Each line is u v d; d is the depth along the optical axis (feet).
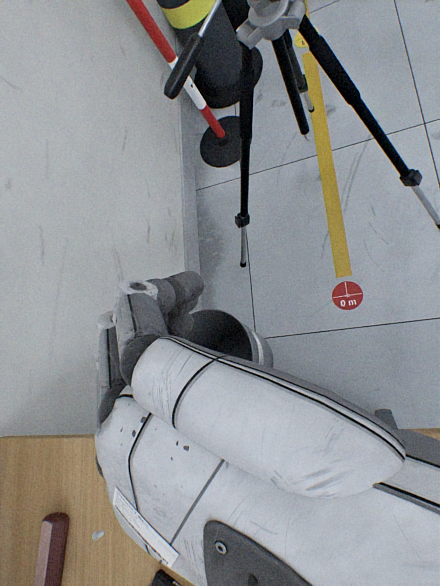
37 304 2.188
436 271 3.368
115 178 3.137
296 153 4.195
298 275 3.882
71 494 1.506
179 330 0.590
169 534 0.304
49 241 2.350
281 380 0.269
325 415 0.245
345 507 0.222
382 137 2.500
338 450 0.232
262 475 0.249
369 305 3.537
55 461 1.573
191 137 4.805
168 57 3.354
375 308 3.510
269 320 3.906
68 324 2.387
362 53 4.127
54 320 2.287
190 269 4.137
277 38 2.008
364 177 3.820
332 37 4.326
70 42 2.867
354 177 3.863
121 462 0.305
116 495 0.342
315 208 3.964
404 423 3.217
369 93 3.993
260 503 0.248
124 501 0.333
